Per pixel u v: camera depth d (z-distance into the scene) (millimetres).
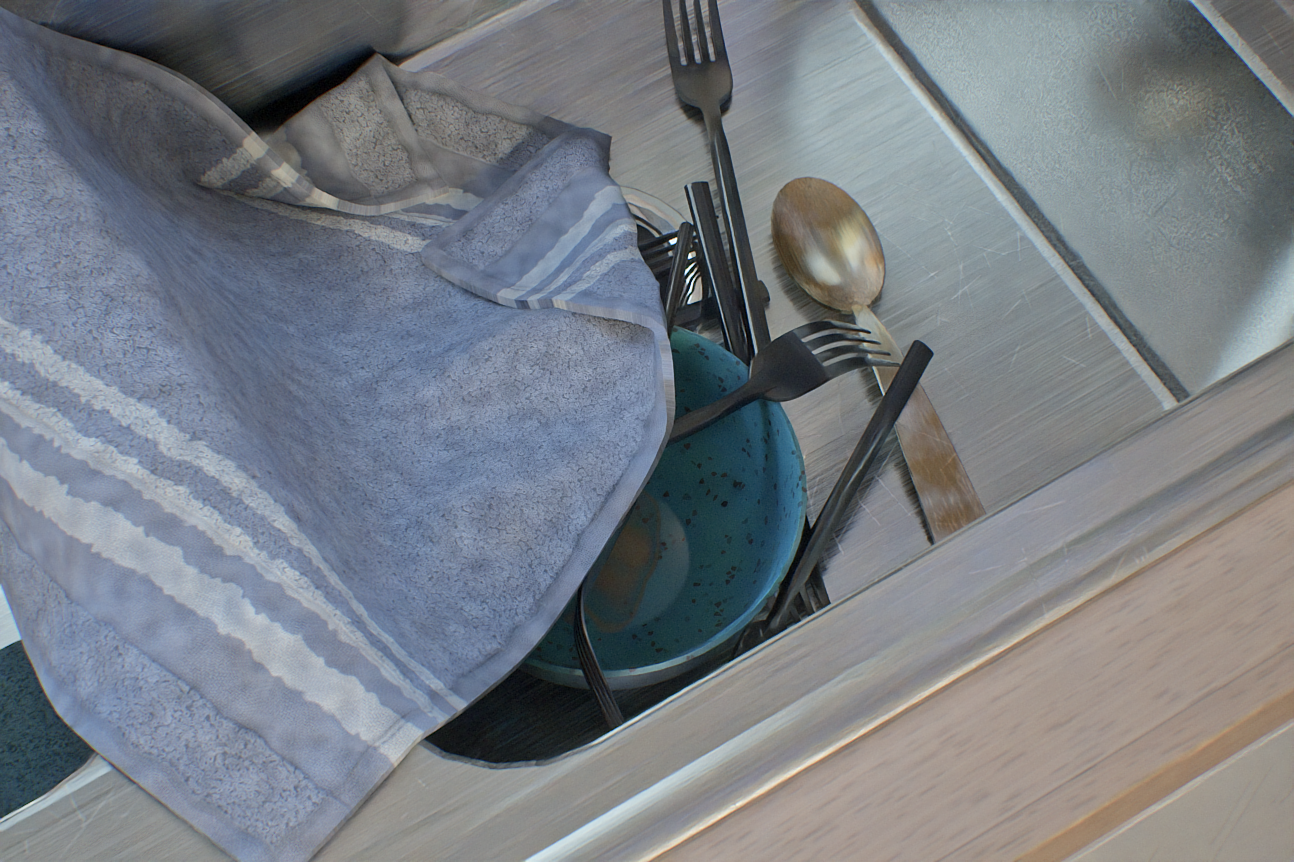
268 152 995
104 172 897
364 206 1015
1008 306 1012
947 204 1034
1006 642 749
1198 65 874
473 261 986
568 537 852
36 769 826
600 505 862
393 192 1025
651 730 735
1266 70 844
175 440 772
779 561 897
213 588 749
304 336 937
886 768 733
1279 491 774
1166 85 897
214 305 881
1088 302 1011
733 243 1012
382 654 753
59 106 902
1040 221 1024
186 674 737
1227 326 934
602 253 952
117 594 753
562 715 932
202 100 986
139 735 730
